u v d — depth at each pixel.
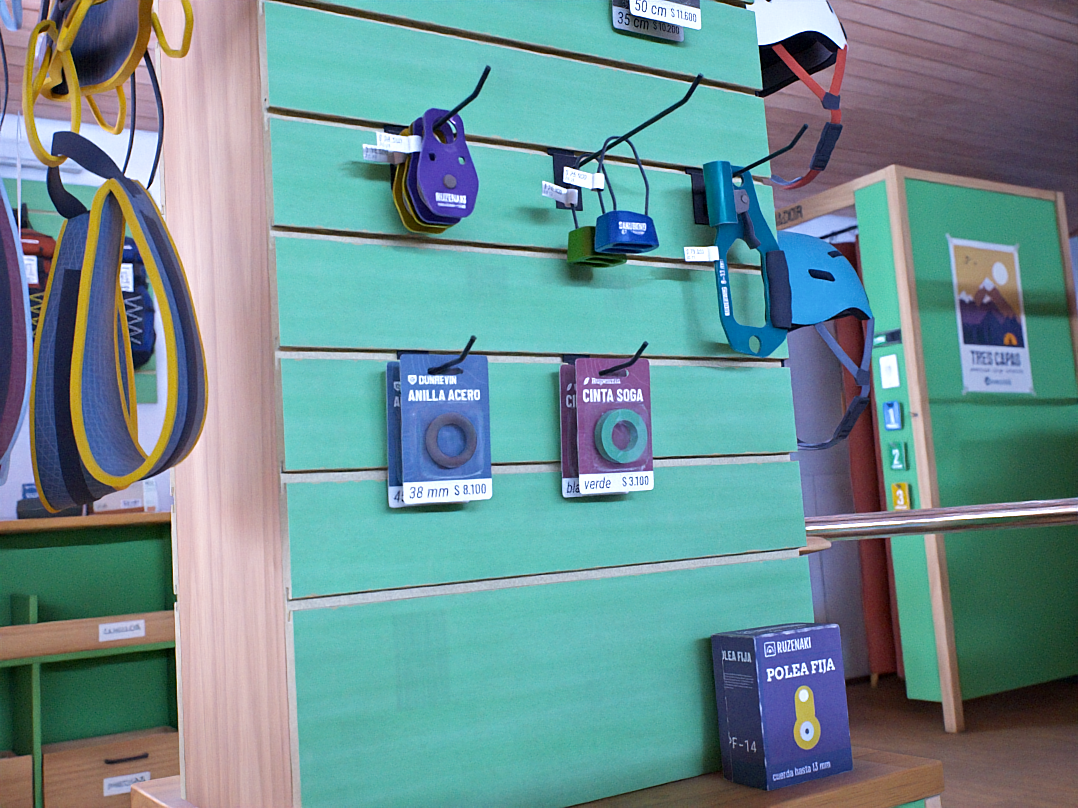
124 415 0.964
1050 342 4.614
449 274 1.006
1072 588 4.472
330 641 0.902
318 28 0.969
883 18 4.072
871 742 3.922
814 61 1.553
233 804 1.008
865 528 1.712
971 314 4.357
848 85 4.446
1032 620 4.309
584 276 1.086
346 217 0.959
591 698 1.027
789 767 1.022
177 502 1.160
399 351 0.975
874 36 4.167
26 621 3.100
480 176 1.038
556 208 1.079
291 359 0.916
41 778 2.998
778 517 1.181
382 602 0.930
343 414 0.934
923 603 4.105
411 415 0.917
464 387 0.941
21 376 0.856
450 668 0.955
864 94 4.541
